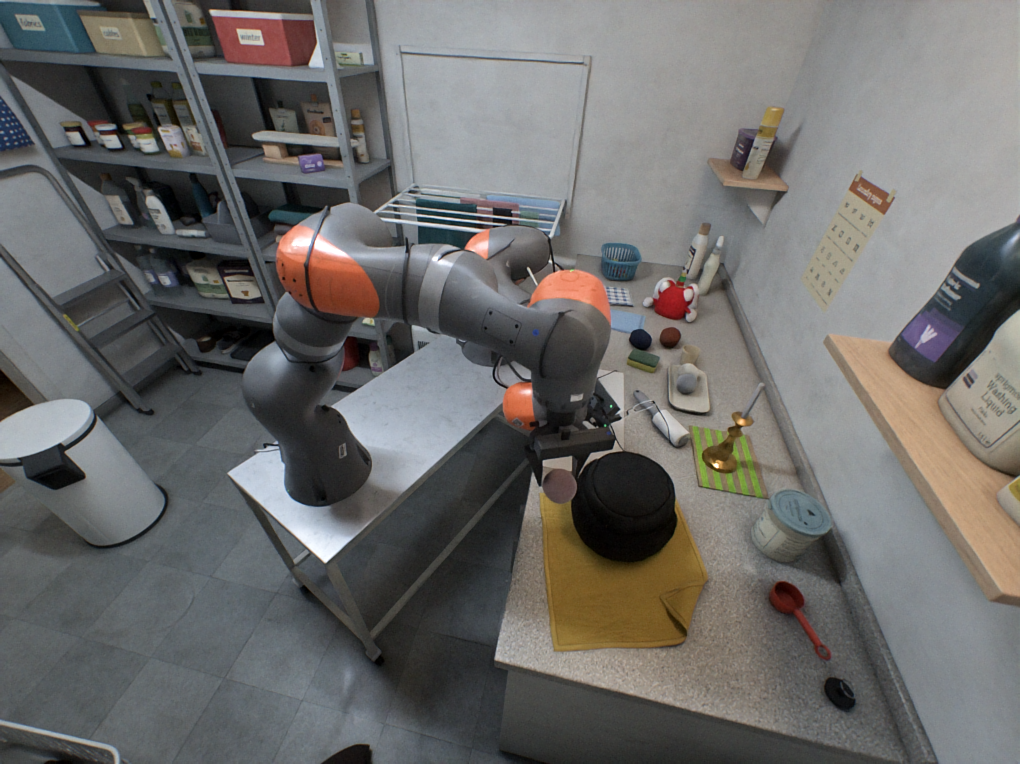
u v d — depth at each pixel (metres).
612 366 1.439
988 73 0.760
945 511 0.468
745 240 1.800
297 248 0.609
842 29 1.291
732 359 1.496
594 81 1.689
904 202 0.913
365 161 1.951
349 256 0.607
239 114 2.057
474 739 1.377
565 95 1.739
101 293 2.285
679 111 1.694
